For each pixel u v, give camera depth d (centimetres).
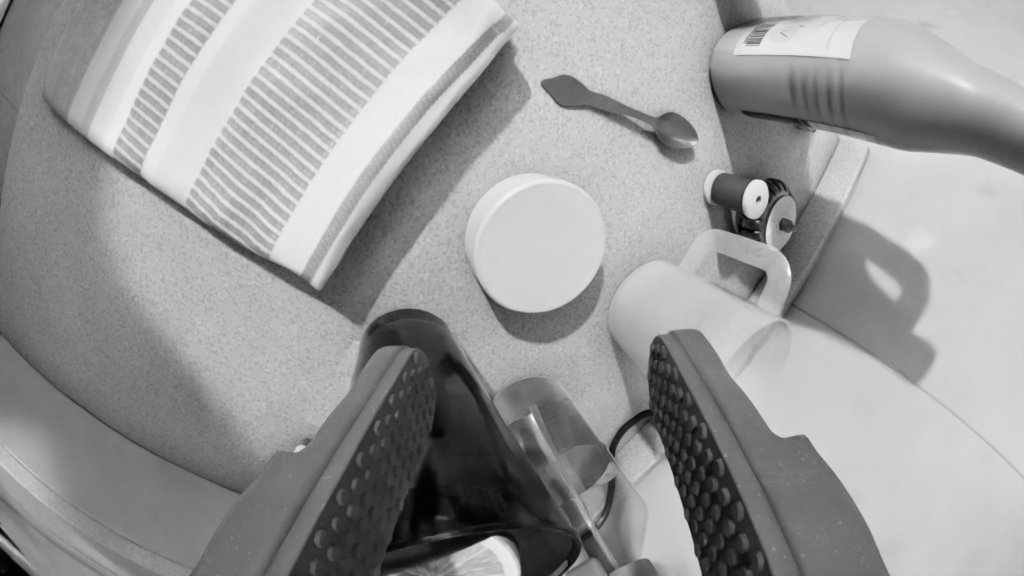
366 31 13.4
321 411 22.0
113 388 15.6
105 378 15.1
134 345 15.6
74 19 5.8
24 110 6.4
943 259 16.8
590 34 17.9
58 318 12.2
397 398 7.2
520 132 19.1
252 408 20.2
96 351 14.3
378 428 6.2
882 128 11.1
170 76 10.9
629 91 20.0
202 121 12.6
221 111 12.9
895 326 19.5
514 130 19.0
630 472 32.2
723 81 20.0
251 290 17.5
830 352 23.9
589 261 20.8
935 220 18.2
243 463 21.5
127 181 12.5
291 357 19.8
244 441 20.9
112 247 13.2
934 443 12.4
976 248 13.6
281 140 14.3
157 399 17.3
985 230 12.8
